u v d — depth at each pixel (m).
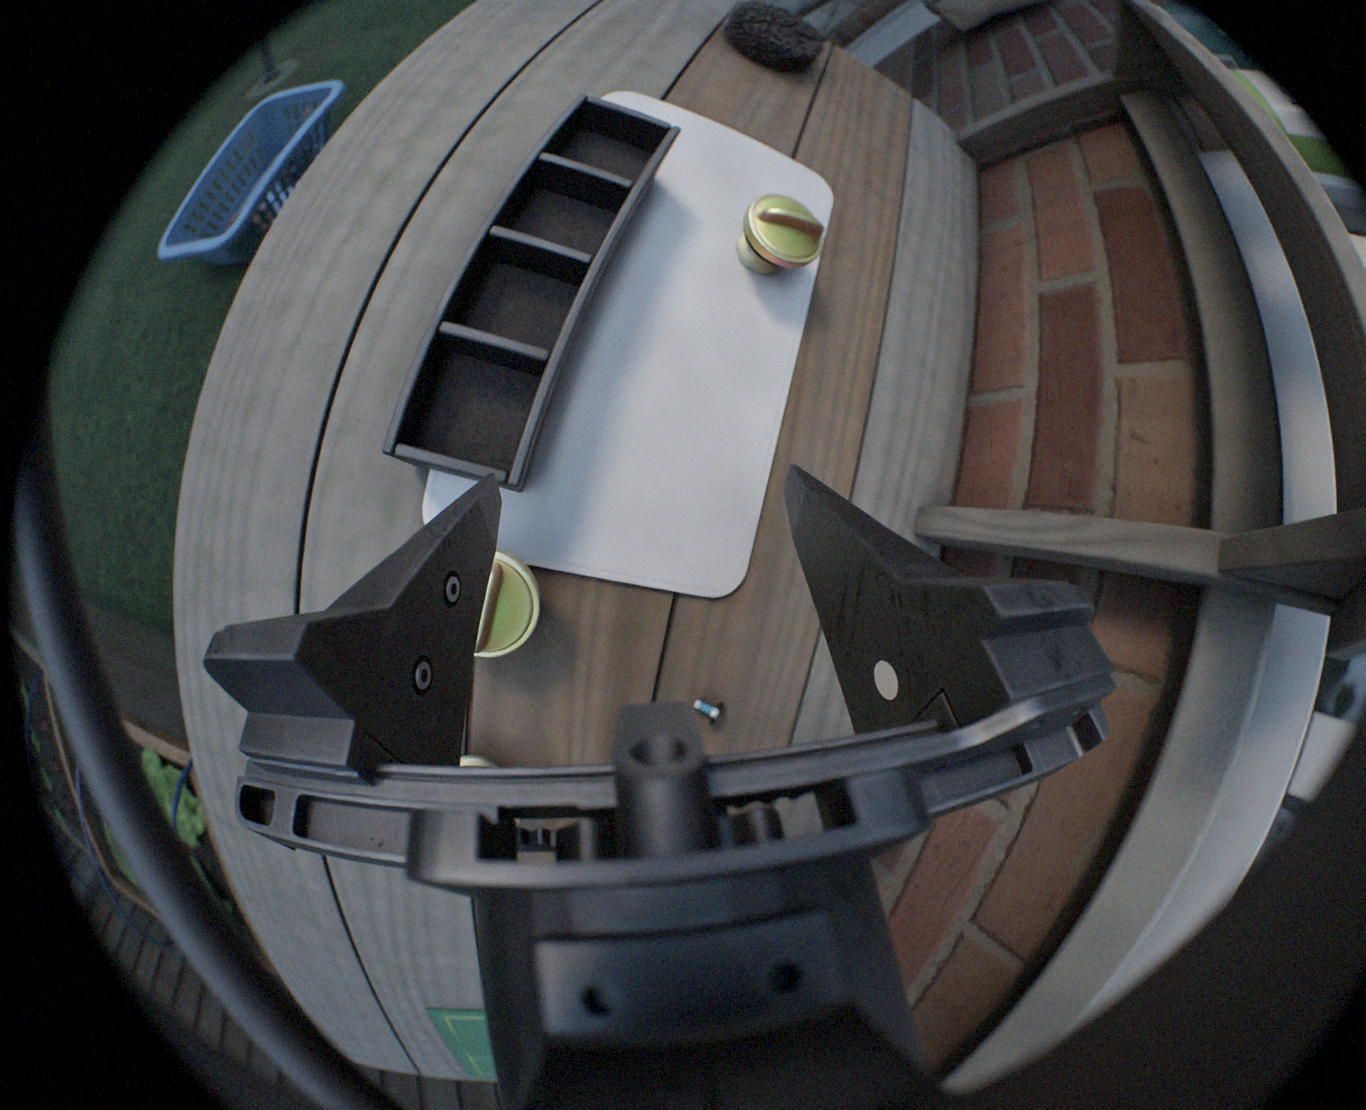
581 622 0.244
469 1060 0.232
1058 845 0.235
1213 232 0.118
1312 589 0.089
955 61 0.341
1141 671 0.215
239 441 0.130
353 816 0.051
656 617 0.264
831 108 0.243
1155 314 0.202
